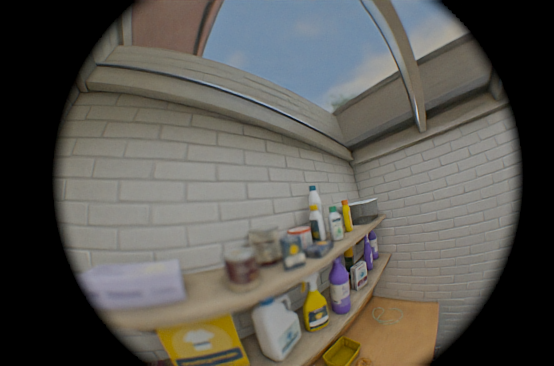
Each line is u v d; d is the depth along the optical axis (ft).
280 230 1.797
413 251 2.279
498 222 0.782
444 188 1.881
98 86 0.535
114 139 0.782
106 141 0.709
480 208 1.177
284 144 2.314
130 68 0.792
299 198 2.165
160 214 0.994
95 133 0.612
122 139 0.848
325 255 1.241
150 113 1.084
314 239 1.689
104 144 0.692
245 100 1.815
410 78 1.065
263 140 2.053
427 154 2.188
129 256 0.677
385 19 0.544
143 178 0.956
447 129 1.737
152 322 0.290
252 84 2.256
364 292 1.544
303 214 2.120
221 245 1.290
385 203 2.999
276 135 2.244
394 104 2.716
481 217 1.133
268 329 0.759
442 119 1.751
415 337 0.948
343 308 1.237
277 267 1.126
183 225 1.115
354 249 2.799
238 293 0.707
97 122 0.624
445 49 1.228
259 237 1.214
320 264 1.099
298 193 2.181
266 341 0.735
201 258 1.112
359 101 3.525
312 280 1.249
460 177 1.593
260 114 1.920
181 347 0.427
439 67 1.559
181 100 1.276
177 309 0.445
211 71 1.747
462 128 1.475
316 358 1.253
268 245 1.206
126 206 0.785
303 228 1.733
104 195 0.648
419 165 2.351
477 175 1.273
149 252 0.822
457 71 1.230
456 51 1.044
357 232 1.829
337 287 1.337
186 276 0.898
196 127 1.448
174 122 1.269
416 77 1.024
